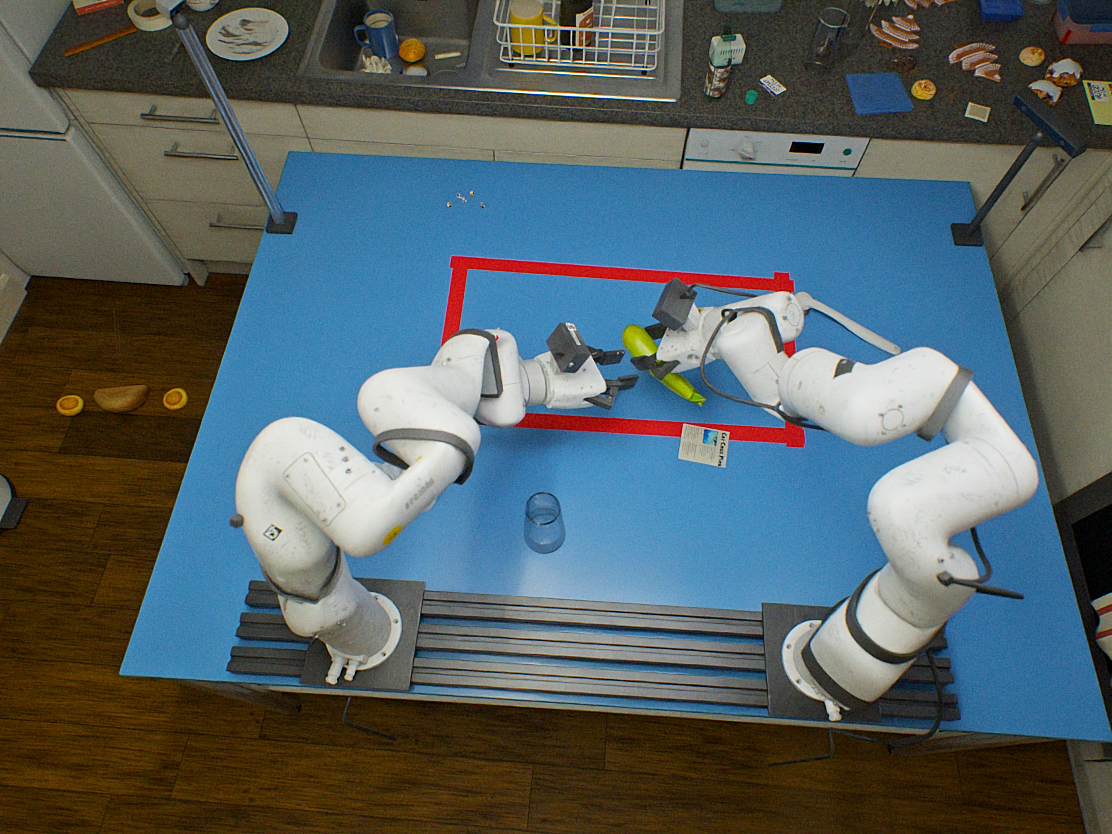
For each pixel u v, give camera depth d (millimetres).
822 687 916
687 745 1951
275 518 775
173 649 1275
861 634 823
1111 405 1786
